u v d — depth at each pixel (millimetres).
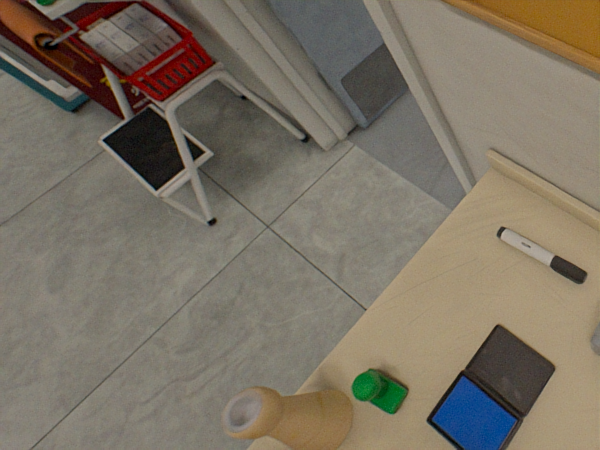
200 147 1521
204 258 1538
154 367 1358
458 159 827
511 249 664
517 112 572
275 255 1530
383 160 1712
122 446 1251
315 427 506
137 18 1412
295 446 501
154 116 1602
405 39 605
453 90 640
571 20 367
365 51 1635
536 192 701
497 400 556
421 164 1694
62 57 1204
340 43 1537
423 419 553
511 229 681
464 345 596
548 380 565
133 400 1312
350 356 597
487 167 801
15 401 1328
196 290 1479
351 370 587
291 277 1485
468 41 513
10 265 1562
